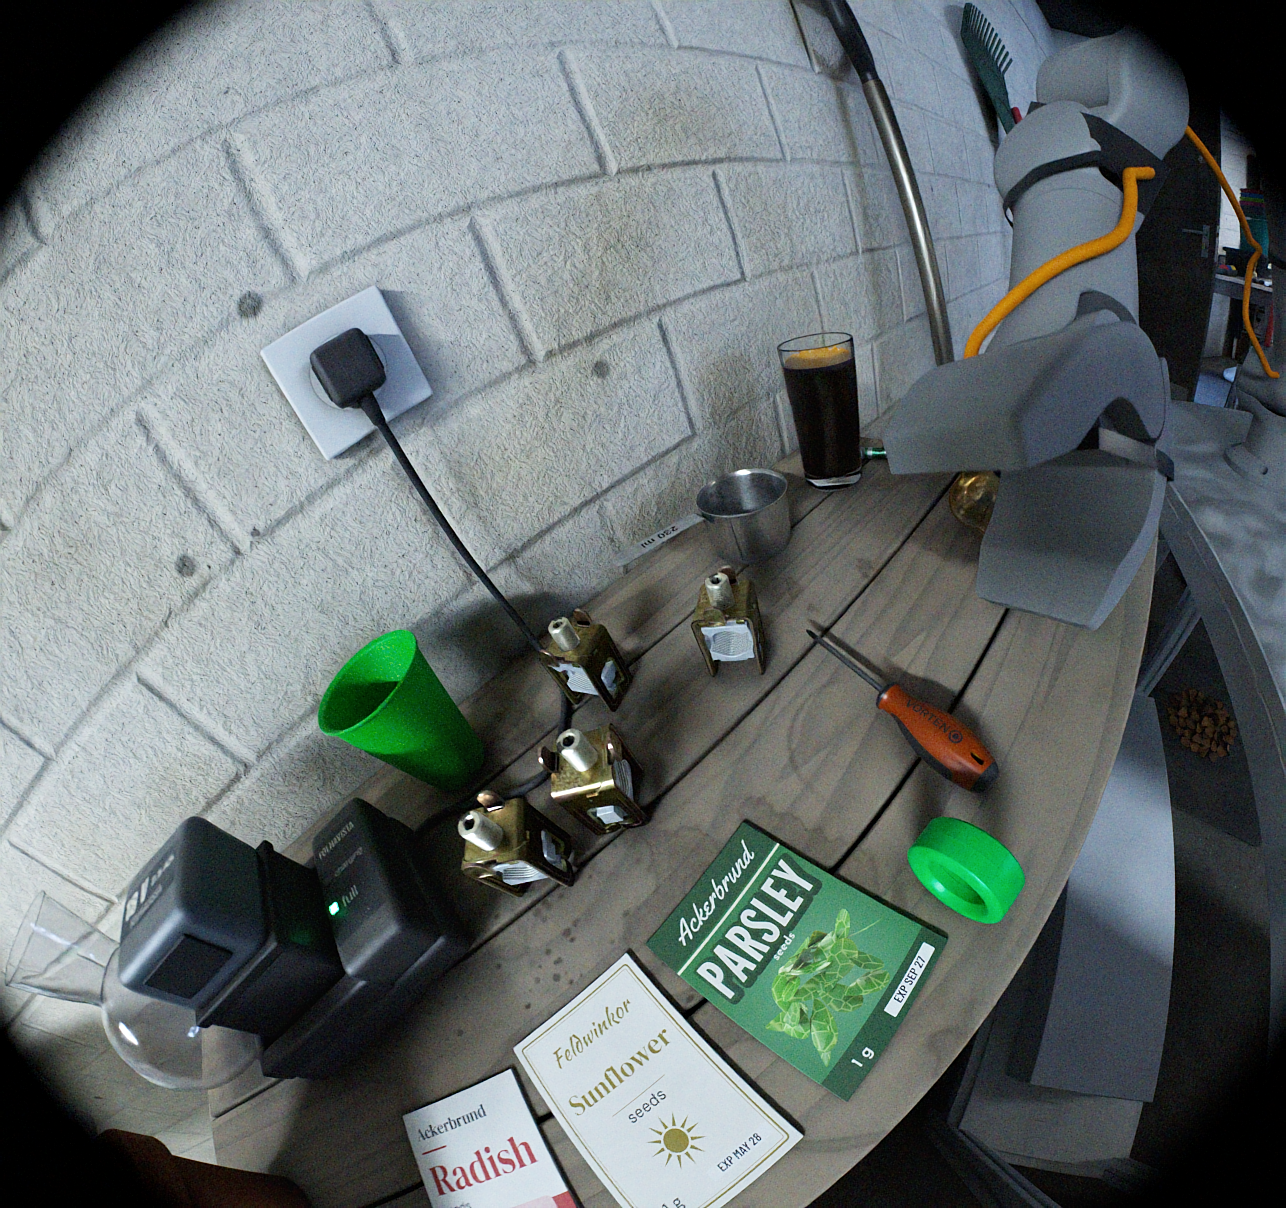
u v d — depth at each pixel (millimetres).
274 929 134
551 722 307
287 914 150
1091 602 121
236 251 144
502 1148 112
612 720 291
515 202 227
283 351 182
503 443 304
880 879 166
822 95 301
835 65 286
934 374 142
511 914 209
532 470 326
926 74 361
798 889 175
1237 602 164
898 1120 90
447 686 351
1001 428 96
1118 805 461
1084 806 143
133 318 121
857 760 213
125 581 168
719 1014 146
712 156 283
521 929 200
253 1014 120
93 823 172
